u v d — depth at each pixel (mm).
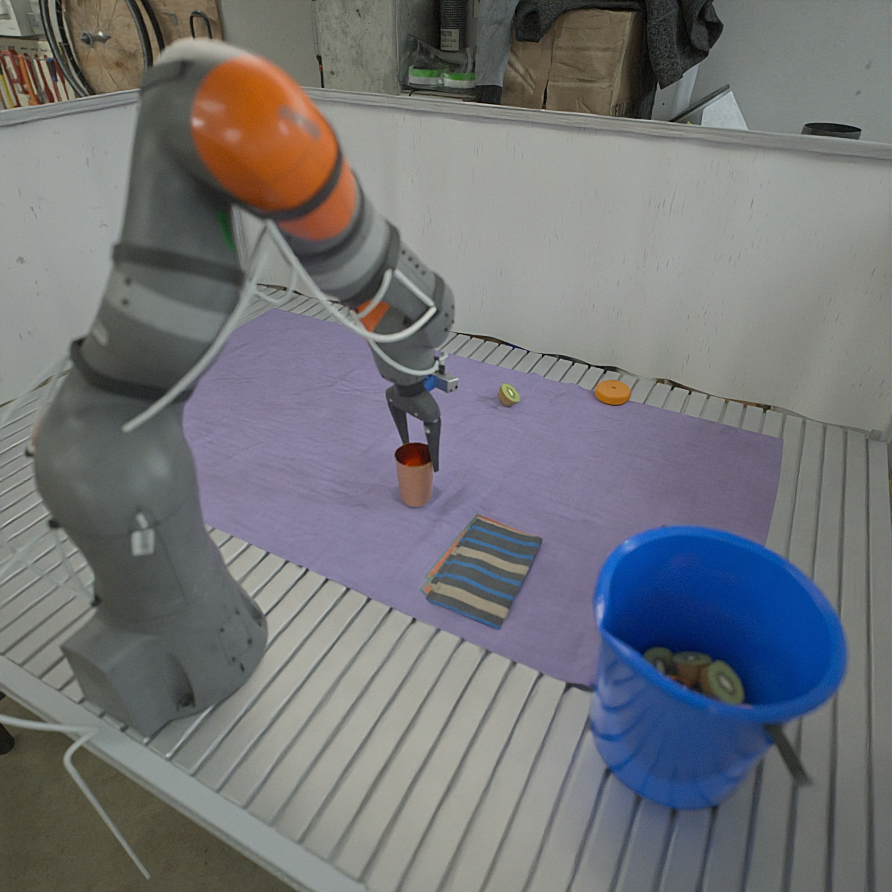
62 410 723
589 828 800
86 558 731
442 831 785
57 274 1576
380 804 810
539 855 776
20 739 1795
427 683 947
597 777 839
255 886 1514
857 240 1286
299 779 835
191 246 653
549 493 1290
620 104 1839
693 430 1471
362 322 986
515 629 1025
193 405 1536
